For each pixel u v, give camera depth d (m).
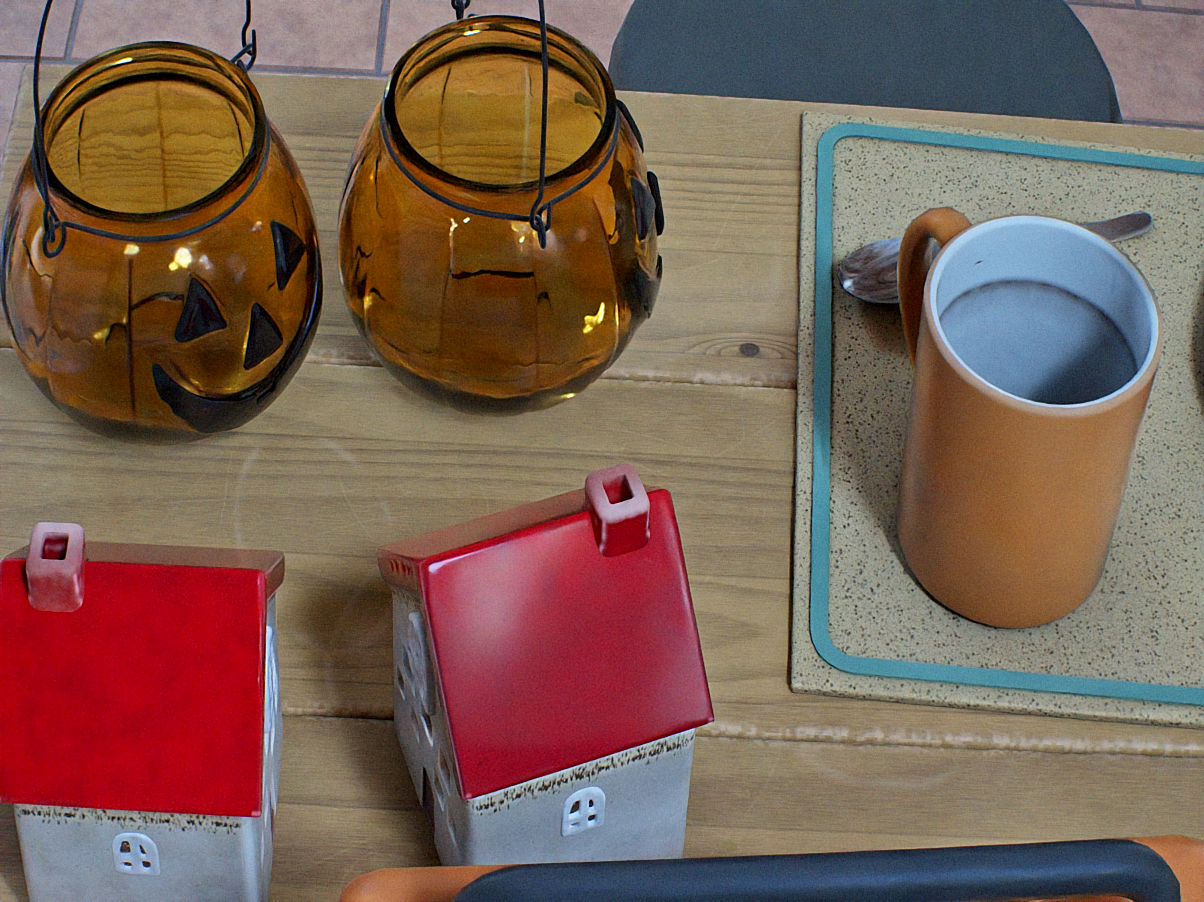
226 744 0.757
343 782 0.851
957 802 0.858
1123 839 0.636
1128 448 0.856
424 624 0.768
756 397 0.960
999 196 1.025
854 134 1.040
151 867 0.783
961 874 0.627
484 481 0.930
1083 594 0.896
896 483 0.933
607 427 0.948
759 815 0.851
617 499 0.784
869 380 0.962
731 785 0.858
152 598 0.756
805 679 0.880
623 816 0.807
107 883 0.790
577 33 2.524
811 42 1.523
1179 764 0.870
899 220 1.013
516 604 0.769
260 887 0.795
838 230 1.008
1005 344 0.911
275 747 0.833
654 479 0.935
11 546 0.903
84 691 0.756
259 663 0.758
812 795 0.857
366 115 1.041
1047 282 0.892
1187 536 0.925
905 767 0.865
